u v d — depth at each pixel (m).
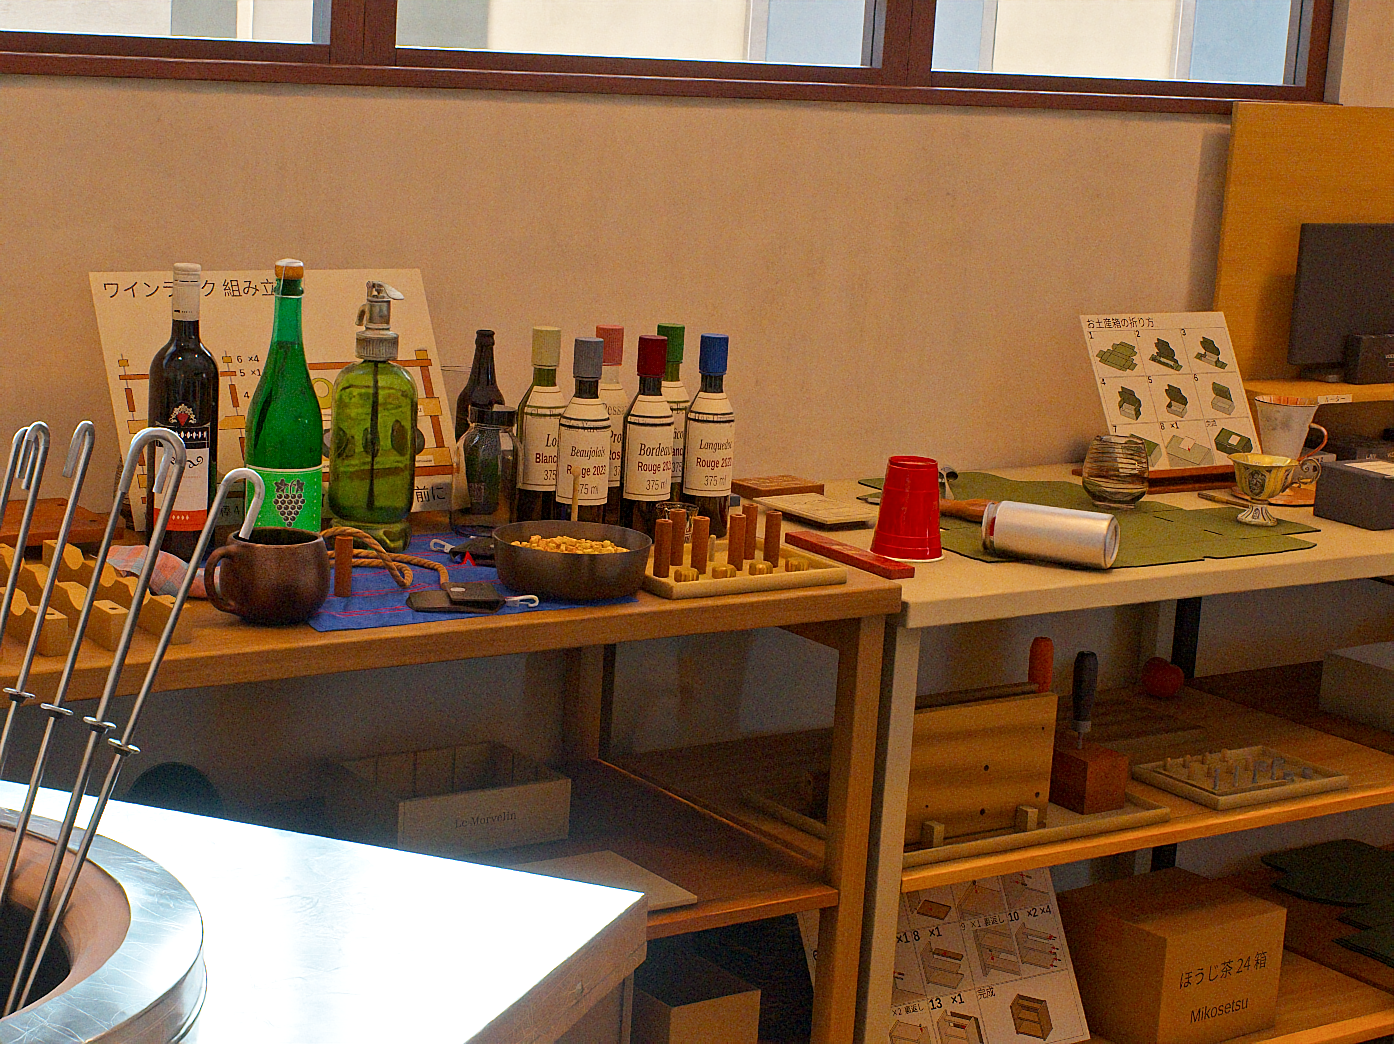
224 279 3.087
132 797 3.030
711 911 2.986
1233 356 3.990
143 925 1.552
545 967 1.632
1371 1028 3.701
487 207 3.362
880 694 3.088
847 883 3.087
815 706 3.832
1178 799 3.523
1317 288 4.111
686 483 3.188
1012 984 3.491
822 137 3.643
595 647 3.511
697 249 3.559
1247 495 3.601
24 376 3.055
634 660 3.552
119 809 1.881
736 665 3.734
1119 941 3.567
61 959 1.656
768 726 3.789
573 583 2.796
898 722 3.084
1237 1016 3.625
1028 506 3.269
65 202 3.043
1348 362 4.171
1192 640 4.166
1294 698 4.088
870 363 3.768
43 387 3.071
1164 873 3.763
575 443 3.066
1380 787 3.638
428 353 3.209
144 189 3.095
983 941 3.486
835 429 3.755
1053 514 3.249
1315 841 4.529
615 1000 1.759
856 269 3.721
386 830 3.088
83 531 2.884
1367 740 3.873
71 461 1.698
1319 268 4.105
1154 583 3.251
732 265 3.597
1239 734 3.863
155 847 1.806
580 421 3.062
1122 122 3.955
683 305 3.564
